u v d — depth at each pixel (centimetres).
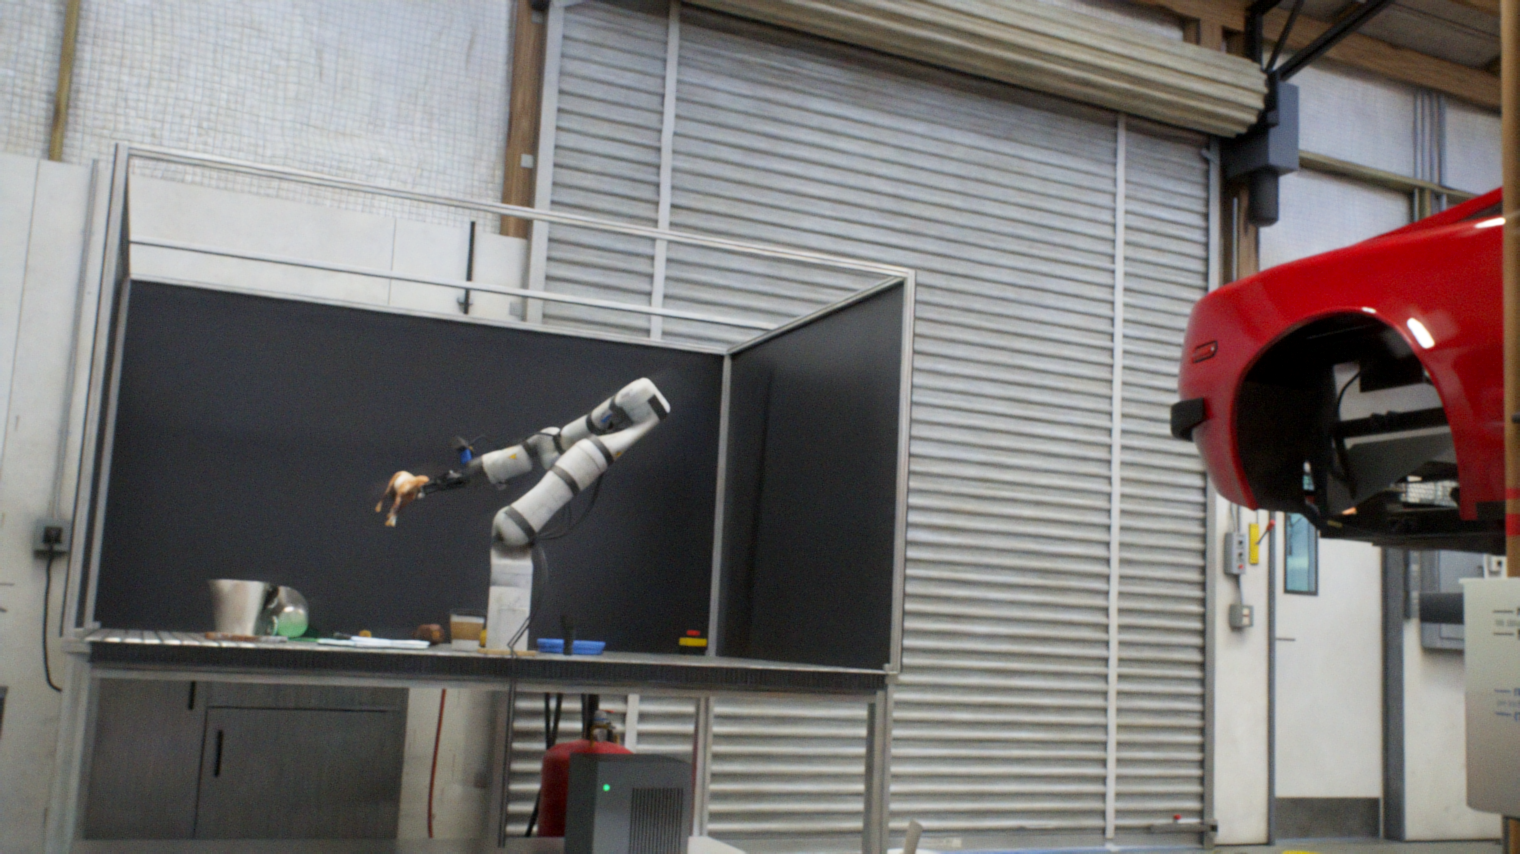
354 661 312.5
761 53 628.1
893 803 619.3
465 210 582.0
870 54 651.0
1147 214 712.0
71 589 295.2
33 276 499.7
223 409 433.1
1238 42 761.5
